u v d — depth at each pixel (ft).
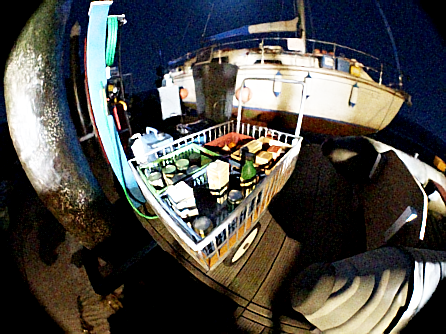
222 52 9.935
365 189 2.027
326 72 6.050
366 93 5.697
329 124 8.778
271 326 0.945
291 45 6.245
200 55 9.208
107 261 1.780
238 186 2.285
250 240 2.175
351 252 1.819
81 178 1.414
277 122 10.858
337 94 6.576
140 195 3.169
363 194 2.048
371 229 1.277
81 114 9.027
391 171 1.230
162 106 9.039
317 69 6.193
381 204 1.274
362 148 2.071
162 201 1.388
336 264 0.670
